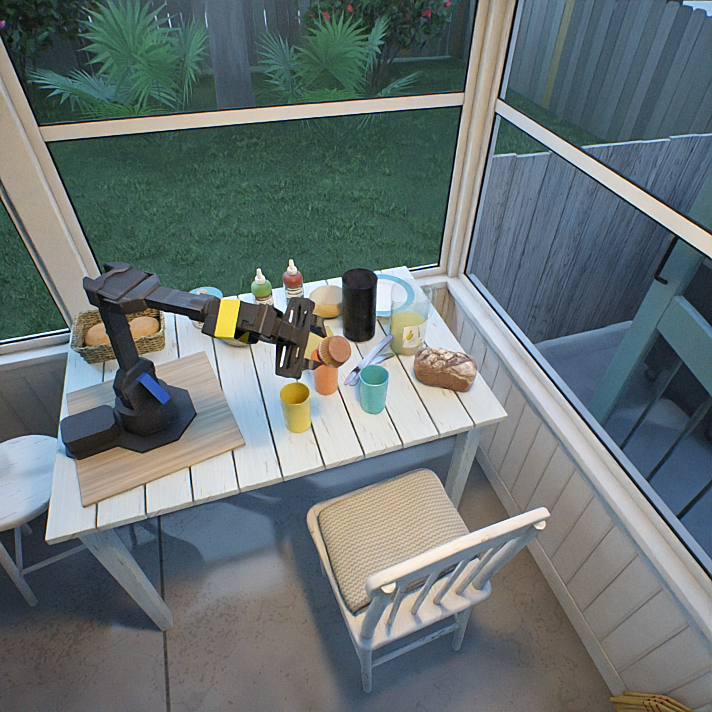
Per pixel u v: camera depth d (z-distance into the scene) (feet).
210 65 20.657
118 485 3.578
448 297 6.552
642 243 7.480
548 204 6.330
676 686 3.966
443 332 4.946
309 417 3.958
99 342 4.463
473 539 2.791
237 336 2.745
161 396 3.791
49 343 5.185
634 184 3.460
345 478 6.500
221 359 4.576
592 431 4.472
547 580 5.605
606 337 8.696
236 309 2.634
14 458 4.806
